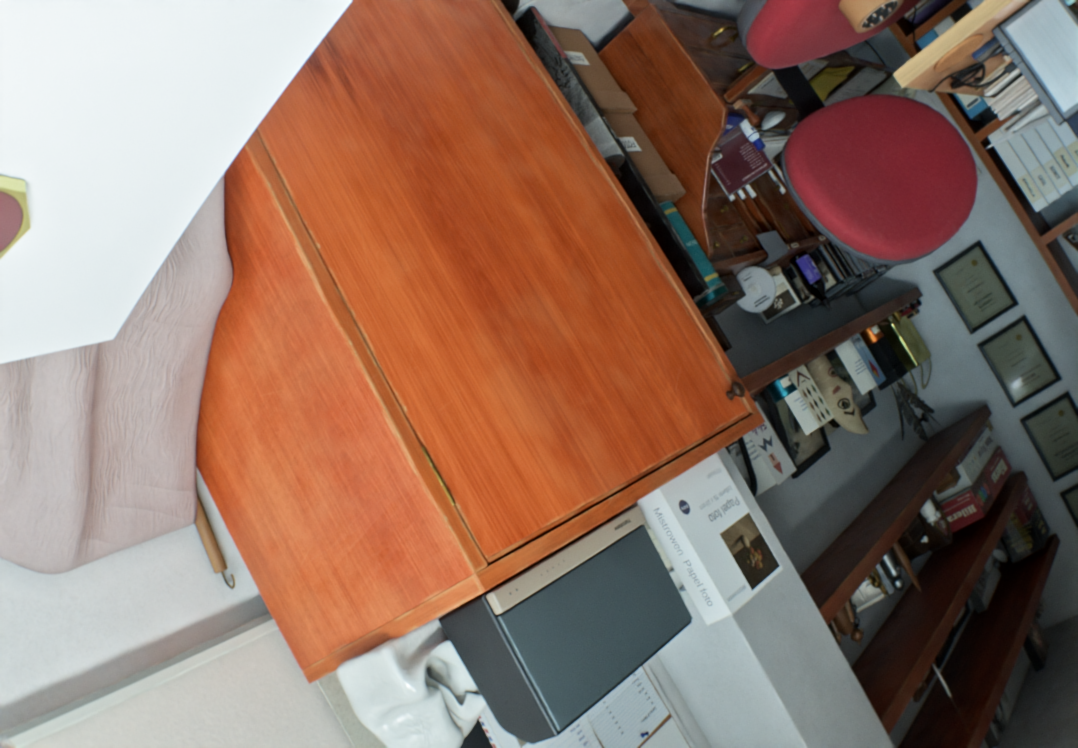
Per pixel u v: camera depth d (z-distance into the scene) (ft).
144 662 3.857
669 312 5.092
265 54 1.672
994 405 11.025
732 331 9.225
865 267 10.076
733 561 4.594
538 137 5.123
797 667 5.769
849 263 9.795
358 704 3.731
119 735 3.520
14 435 3.309
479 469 3.621
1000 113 5.144
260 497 4.053
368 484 3.585
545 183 4.931
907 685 6.566
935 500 9.102
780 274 9.443
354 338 3.517
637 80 7.462
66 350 3.209
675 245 6.405
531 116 5.190
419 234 4.074
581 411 4.192
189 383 3.959
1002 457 10.413
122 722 3.559
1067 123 8.934
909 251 5.274
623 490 4.090
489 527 3.506
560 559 3.865
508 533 3.552
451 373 3.782
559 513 3.784
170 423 3.947
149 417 3.841
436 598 3.486
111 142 1.636
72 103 1.466
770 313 9.407
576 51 7.313
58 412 3.337
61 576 3.793
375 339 3.604
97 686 3.655
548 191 4.911
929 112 5.757
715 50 7.661
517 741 4.259
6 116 1.386
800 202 5.281
